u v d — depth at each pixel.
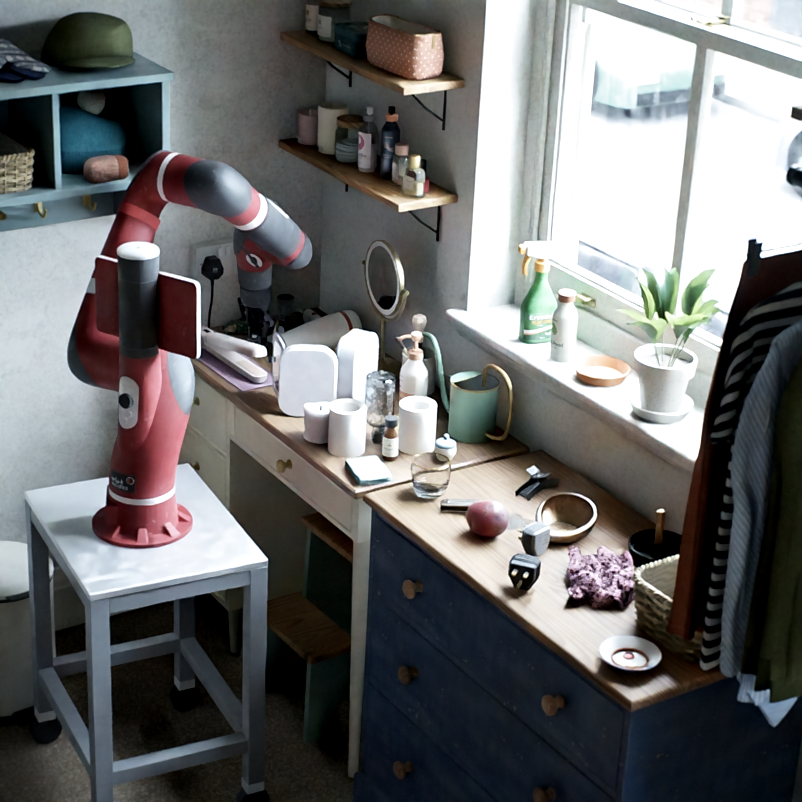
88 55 3.869
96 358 3.724
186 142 4.294
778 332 2.623
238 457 4.260
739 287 2.638
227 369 4.249
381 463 3.805
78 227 4.222
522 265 3.886
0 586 4.073
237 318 4.561
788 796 3.422
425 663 3.638
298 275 4.614
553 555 3.493
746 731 3.272
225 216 3.798
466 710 3.537
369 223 4.395
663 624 3.184
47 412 4.361
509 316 4.093
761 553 2.644
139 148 4.050
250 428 4.121
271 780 4.062
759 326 2.596
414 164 3.978
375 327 4.466
